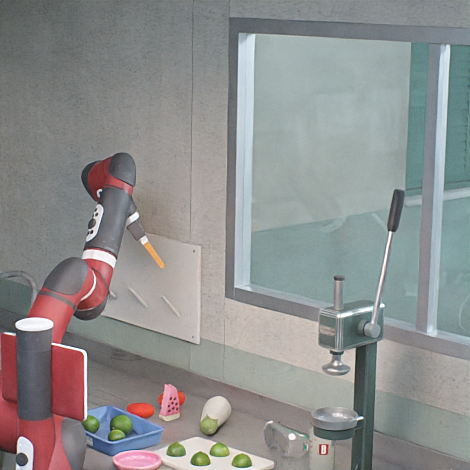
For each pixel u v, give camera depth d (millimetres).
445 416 3214
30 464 2878
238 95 3599
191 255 3803
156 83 3838
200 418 3665
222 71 3631
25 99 4323
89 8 4021
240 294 3688
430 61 3126
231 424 3620
